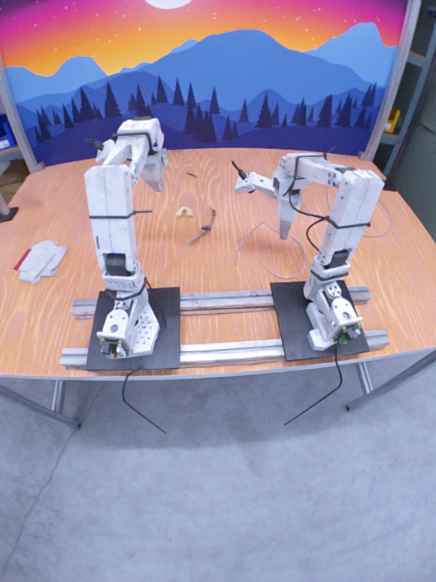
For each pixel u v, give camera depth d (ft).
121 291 1.319
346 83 2.287
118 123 2.564
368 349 1.437
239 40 1.945
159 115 2.558
